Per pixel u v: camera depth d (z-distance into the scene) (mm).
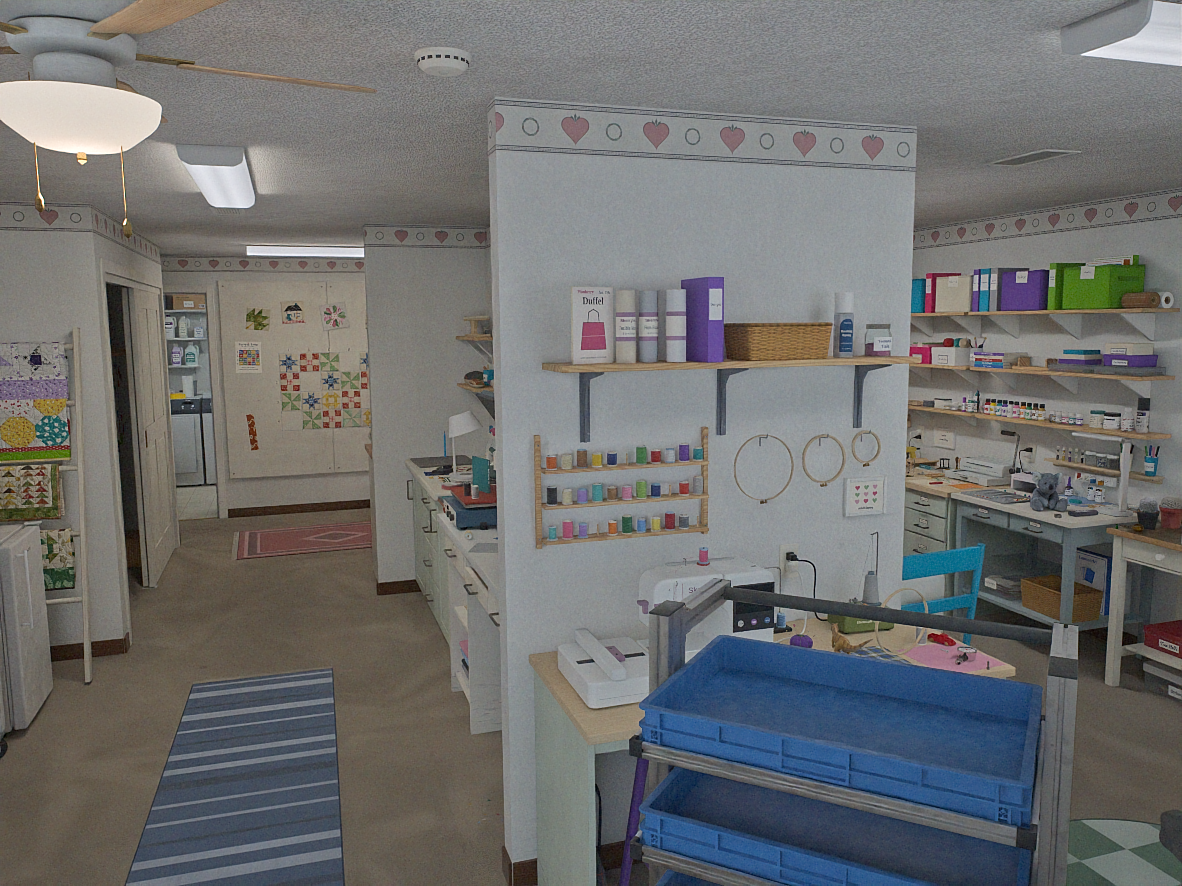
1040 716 1547
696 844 1503
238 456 8269
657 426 2799
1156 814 3205
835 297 2832
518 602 2720
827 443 3001
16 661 3840
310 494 8536
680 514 2827
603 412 2738
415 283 5741
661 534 2775
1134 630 4773
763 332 2652
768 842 1448
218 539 7486
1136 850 2981
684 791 1705
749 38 2030
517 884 2811
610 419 2747
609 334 2613
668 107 2674
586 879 2297
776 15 1880
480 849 3030
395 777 3518
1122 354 4550
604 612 2814
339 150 3282
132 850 3044
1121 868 2884
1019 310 5093
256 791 3413
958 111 2761
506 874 2843
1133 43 1871
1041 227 5226
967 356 5685
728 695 1723
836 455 3017
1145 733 3830
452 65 2101
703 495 2806
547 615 2755
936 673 1667
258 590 6029
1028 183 4239
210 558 6874
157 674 4586
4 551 3779
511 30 1959
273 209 4920
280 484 8440
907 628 2929
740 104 2646
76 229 4590
